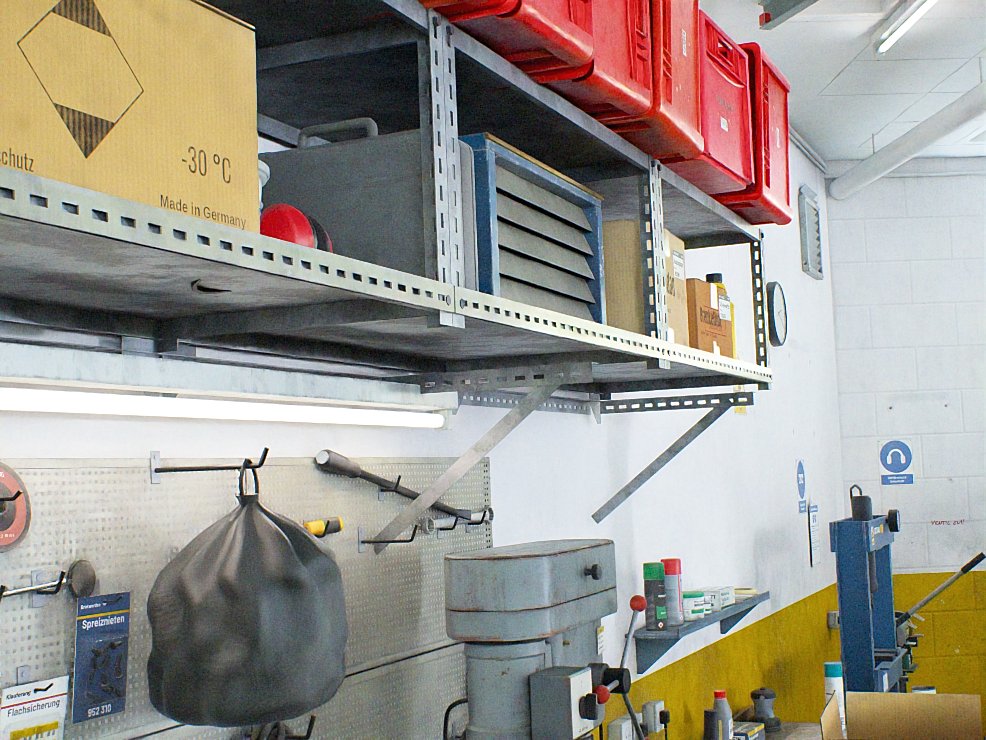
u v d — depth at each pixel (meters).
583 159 2.785
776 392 6.186
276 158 2.049
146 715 1.986
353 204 1.988
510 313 2.030
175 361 1.924
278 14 1.859
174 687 1.833
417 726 2.754
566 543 2.607
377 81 2.188
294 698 1.832
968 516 7.643
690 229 3.643
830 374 7.504
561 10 2.042
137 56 1.337
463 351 2.741
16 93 1.181
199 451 2.174
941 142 7.443
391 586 2.694
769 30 5.420
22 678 1.763
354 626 2.583
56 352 1.703
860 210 7.766
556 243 2.664
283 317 1.959
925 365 7.706
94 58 1.279
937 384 7.699
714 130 2.915
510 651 2.293
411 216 1.945
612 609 2.628
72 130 1.242
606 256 2.878
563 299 2.553
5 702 1.707
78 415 1.921
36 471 1.815
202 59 1.432
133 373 1.837
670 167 2.896
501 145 2.232
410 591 2.800
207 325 2.013
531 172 2.368
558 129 2.536
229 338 2.220
